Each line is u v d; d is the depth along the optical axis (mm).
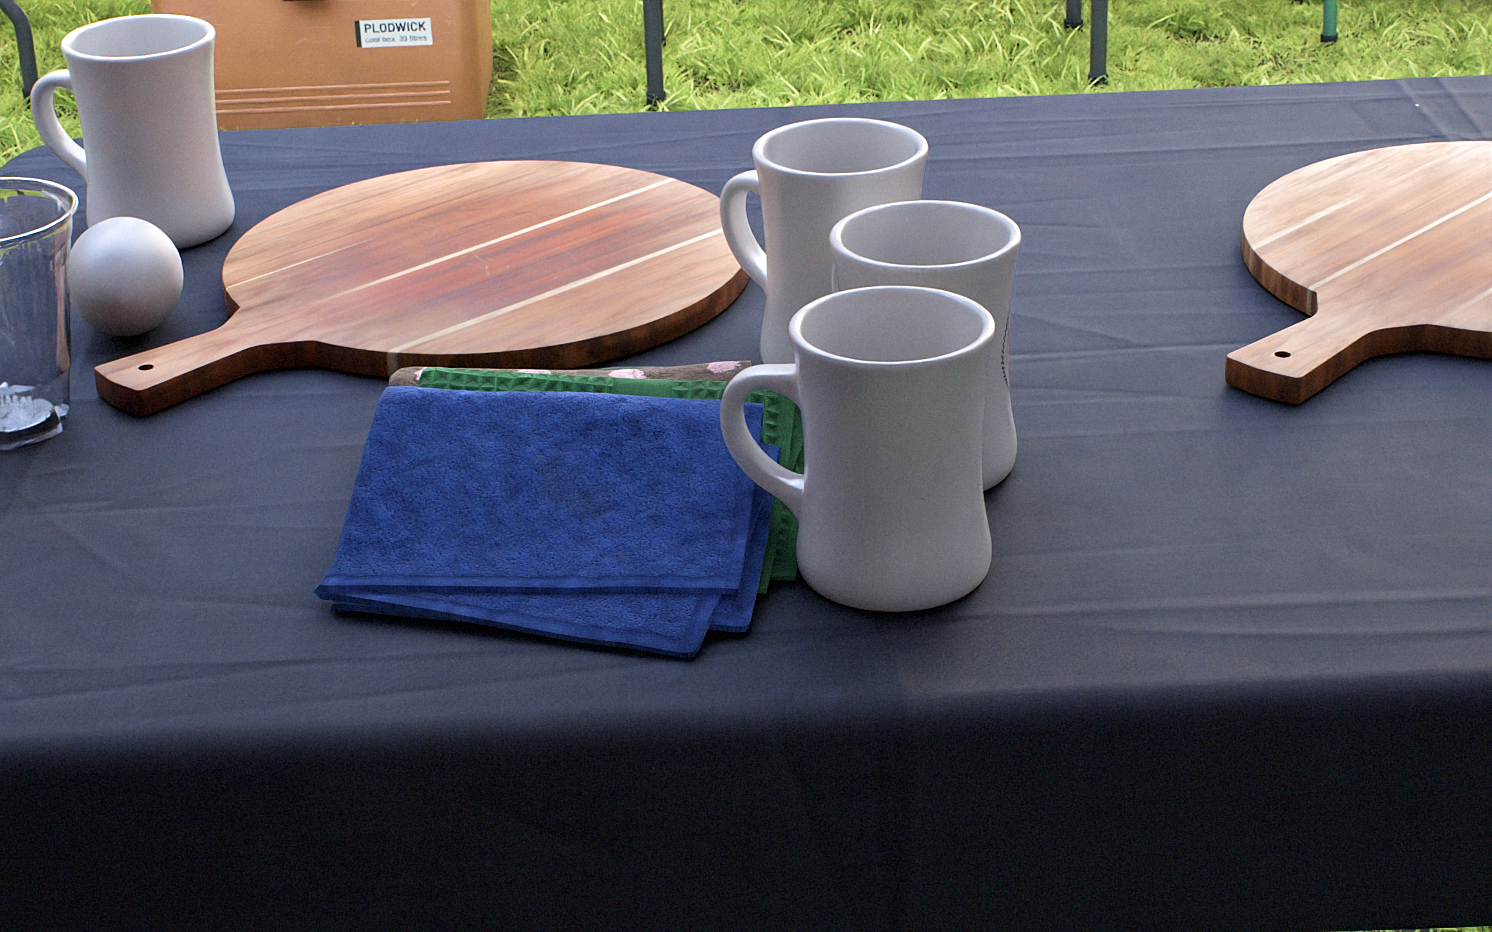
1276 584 1234
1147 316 1512
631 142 1800
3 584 1278
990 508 1312
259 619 1240
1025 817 1160
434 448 1284
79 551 1305
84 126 1636
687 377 1376
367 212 1653
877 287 1244
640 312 1499
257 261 1587
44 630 1237
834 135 1455
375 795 1150
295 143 1823
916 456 1192
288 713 1166
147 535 1318
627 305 1509
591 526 1254
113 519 1335
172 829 1153
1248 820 1163
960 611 1223
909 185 1400
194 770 1147
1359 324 1449
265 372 1487
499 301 1520
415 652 1208
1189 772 1156
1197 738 1152
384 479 1272
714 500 1257
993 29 4434
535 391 1328
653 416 1283
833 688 1168
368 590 1237
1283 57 4307
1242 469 1340
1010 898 1171
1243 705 1153
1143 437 1375
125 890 1162
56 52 4493
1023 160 1742
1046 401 1418
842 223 1318
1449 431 1369
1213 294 1537
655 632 1200
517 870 1163
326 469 1377
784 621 1221
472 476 1273
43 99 1672
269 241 1615
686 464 1269
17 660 1213
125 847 1155
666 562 1231
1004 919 1174
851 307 1241
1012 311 1525
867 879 1169
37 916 1164
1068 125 1800
